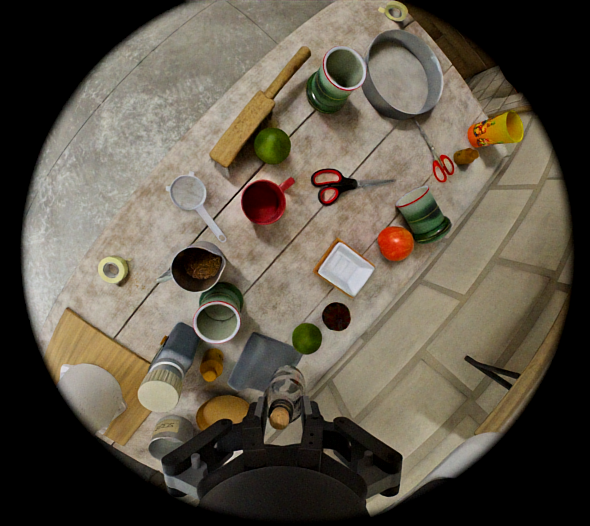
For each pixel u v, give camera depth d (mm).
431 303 548
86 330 471
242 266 536
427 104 545
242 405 592
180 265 463
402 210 551
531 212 477
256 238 532
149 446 487
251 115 428
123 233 468
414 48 513
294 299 577
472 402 345
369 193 572
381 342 584
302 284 575
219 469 109
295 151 517
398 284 636
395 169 577
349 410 514
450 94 576
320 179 540
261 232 532
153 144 1178
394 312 624
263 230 532
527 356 319
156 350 524
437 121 579
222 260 478
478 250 539
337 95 434
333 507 64
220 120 473
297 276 569
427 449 344
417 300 587
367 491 98
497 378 323
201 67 1158
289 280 566
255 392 598
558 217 408
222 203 503
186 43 1114
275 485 72
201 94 1186
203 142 474
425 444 352
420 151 584
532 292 378
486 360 372
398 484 109
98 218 1176
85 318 476
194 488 99
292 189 530
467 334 431
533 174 532
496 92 973
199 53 1141
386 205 588
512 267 444
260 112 430
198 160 478
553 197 442
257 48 1200
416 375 454
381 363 541
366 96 524
